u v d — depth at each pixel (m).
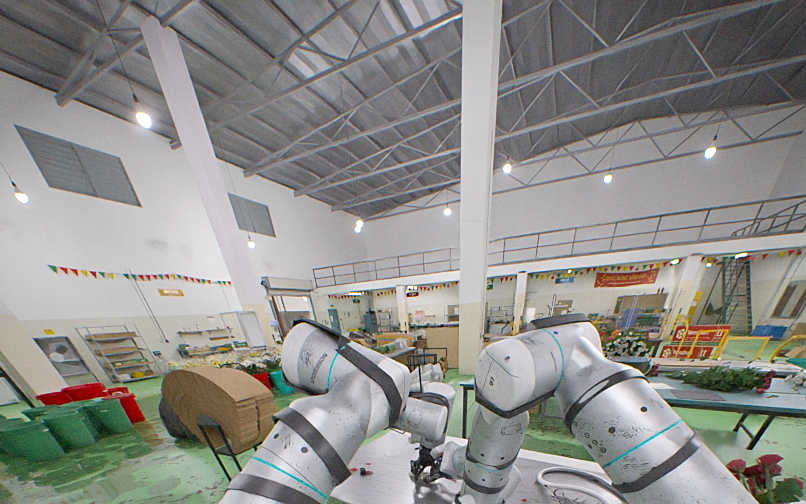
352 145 11.655
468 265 5.987
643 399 0.333
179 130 6.634
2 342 4.774
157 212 9.799
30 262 7.651
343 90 8.962
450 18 6.067
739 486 0.308
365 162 12.917
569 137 13.384
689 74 9.896
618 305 13.794
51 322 8.182
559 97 10.703
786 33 8.418
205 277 11.495
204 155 6.875
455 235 17.612
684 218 13.807
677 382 2.447
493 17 4.144
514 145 13.380
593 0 7.353
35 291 7.821
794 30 8.291
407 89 9.346
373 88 9.085
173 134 9.557
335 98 9.224
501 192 15.459
